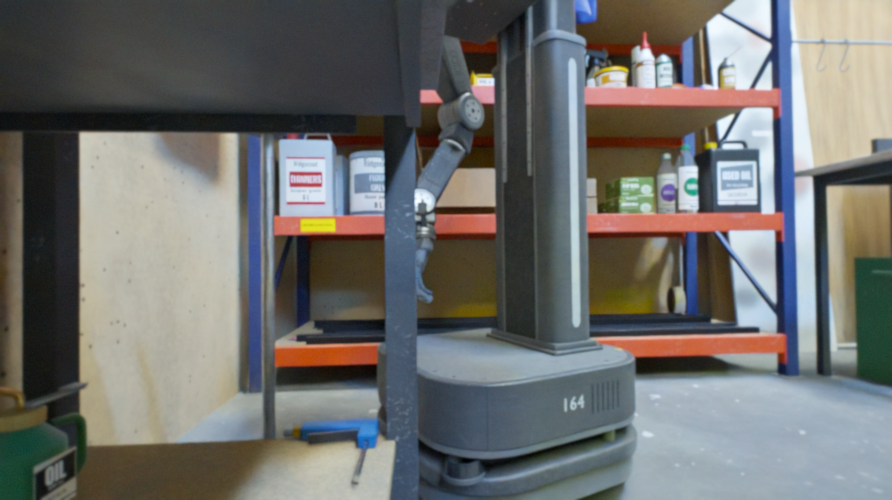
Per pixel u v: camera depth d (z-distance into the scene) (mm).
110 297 845
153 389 978
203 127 367
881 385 1435
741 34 2096
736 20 1779
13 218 645
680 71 2133
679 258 2200
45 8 207
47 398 457
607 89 1509
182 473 538
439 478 679
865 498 781
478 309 2132
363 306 2098
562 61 863
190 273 1141
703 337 1519
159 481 519
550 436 692
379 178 1507
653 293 2189
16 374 647
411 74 267
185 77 287
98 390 811
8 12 210
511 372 719
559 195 858
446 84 1099
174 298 1065
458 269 2129
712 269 2057
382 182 1511
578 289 871
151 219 977
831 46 2167
